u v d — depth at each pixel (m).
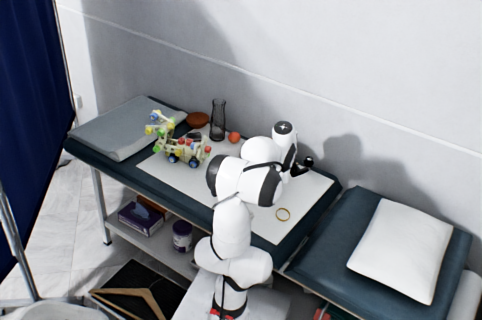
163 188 1.892
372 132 1.895
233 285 1.415
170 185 1.908
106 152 2.034
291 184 1.963
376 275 1.526
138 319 1.880
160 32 2.331
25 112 1.954
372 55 1.735
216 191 1.219
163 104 2.455
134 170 1.976
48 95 2.235
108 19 2.516
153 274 2.086
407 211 1.746
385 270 1.520
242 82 2.174
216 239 1.270
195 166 1.986
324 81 1.911
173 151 2.002
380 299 1.505
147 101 2.429
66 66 2.577
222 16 2.056
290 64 1.968
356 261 1.561
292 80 2.002
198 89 2.370
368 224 1.796
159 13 2.272
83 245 2.487
